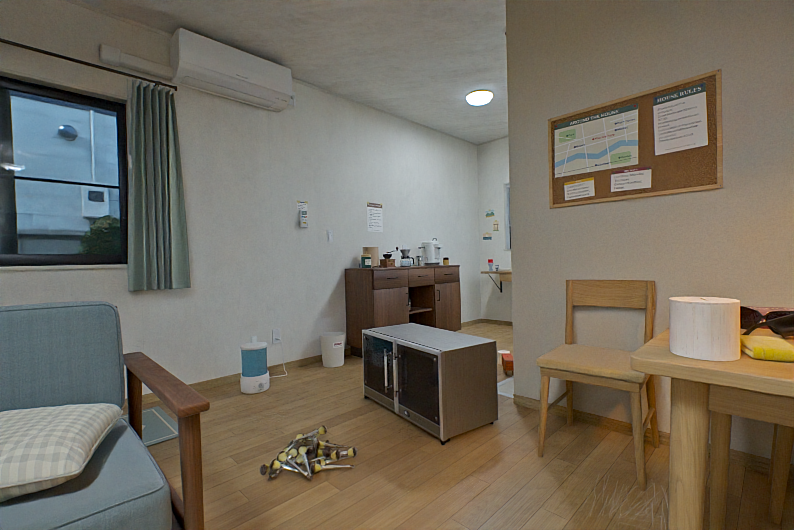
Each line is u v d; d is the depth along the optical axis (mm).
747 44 1521
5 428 863
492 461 1651
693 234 1661
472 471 1577
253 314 2989
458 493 1431
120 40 2397
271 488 1495
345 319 3625
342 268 3606
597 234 1941
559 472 1553
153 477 874
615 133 1859
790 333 778
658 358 663
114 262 2427
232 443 1882
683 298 702
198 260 2708
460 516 1303
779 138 1464
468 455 1707
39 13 2134
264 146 3067
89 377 1204
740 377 575
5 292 2029
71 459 796
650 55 1756
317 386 2721
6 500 785
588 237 1972
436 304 3925
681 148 1674
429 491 1448
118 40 2390
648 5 1756
